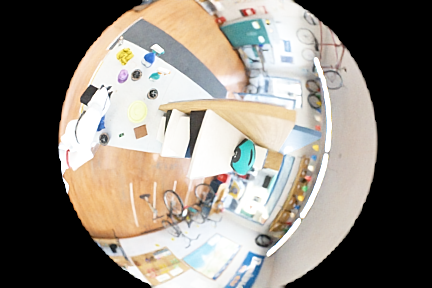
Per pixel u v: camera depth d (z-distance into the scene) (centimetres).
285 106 25.4
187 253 127.0
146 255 64.4
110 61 20.2
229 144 61.8
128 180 115.7
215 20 136.5
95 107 12.5
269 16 72.6
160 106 69.4
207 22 126.9
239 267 94.8
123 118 47.9
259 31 136.3
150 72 52.9
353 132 51.6
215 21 140.0
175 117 57.9
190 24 103.4
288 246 109.0
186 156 52.5
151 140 72.8
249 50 267.5
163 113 76.3
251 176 319.7
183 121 57.9
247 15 99.2
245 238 223.7
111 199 79.5
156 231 161.2
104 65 17.5
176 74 72.7
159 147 80.9
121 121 47.0
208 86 223.3
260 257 124.9
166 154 58.6
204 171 47.3
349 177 46.2
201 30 132.7
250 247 177.1
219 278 56.7
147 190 150.9
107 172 80.4
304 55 155.4
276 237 212.2
